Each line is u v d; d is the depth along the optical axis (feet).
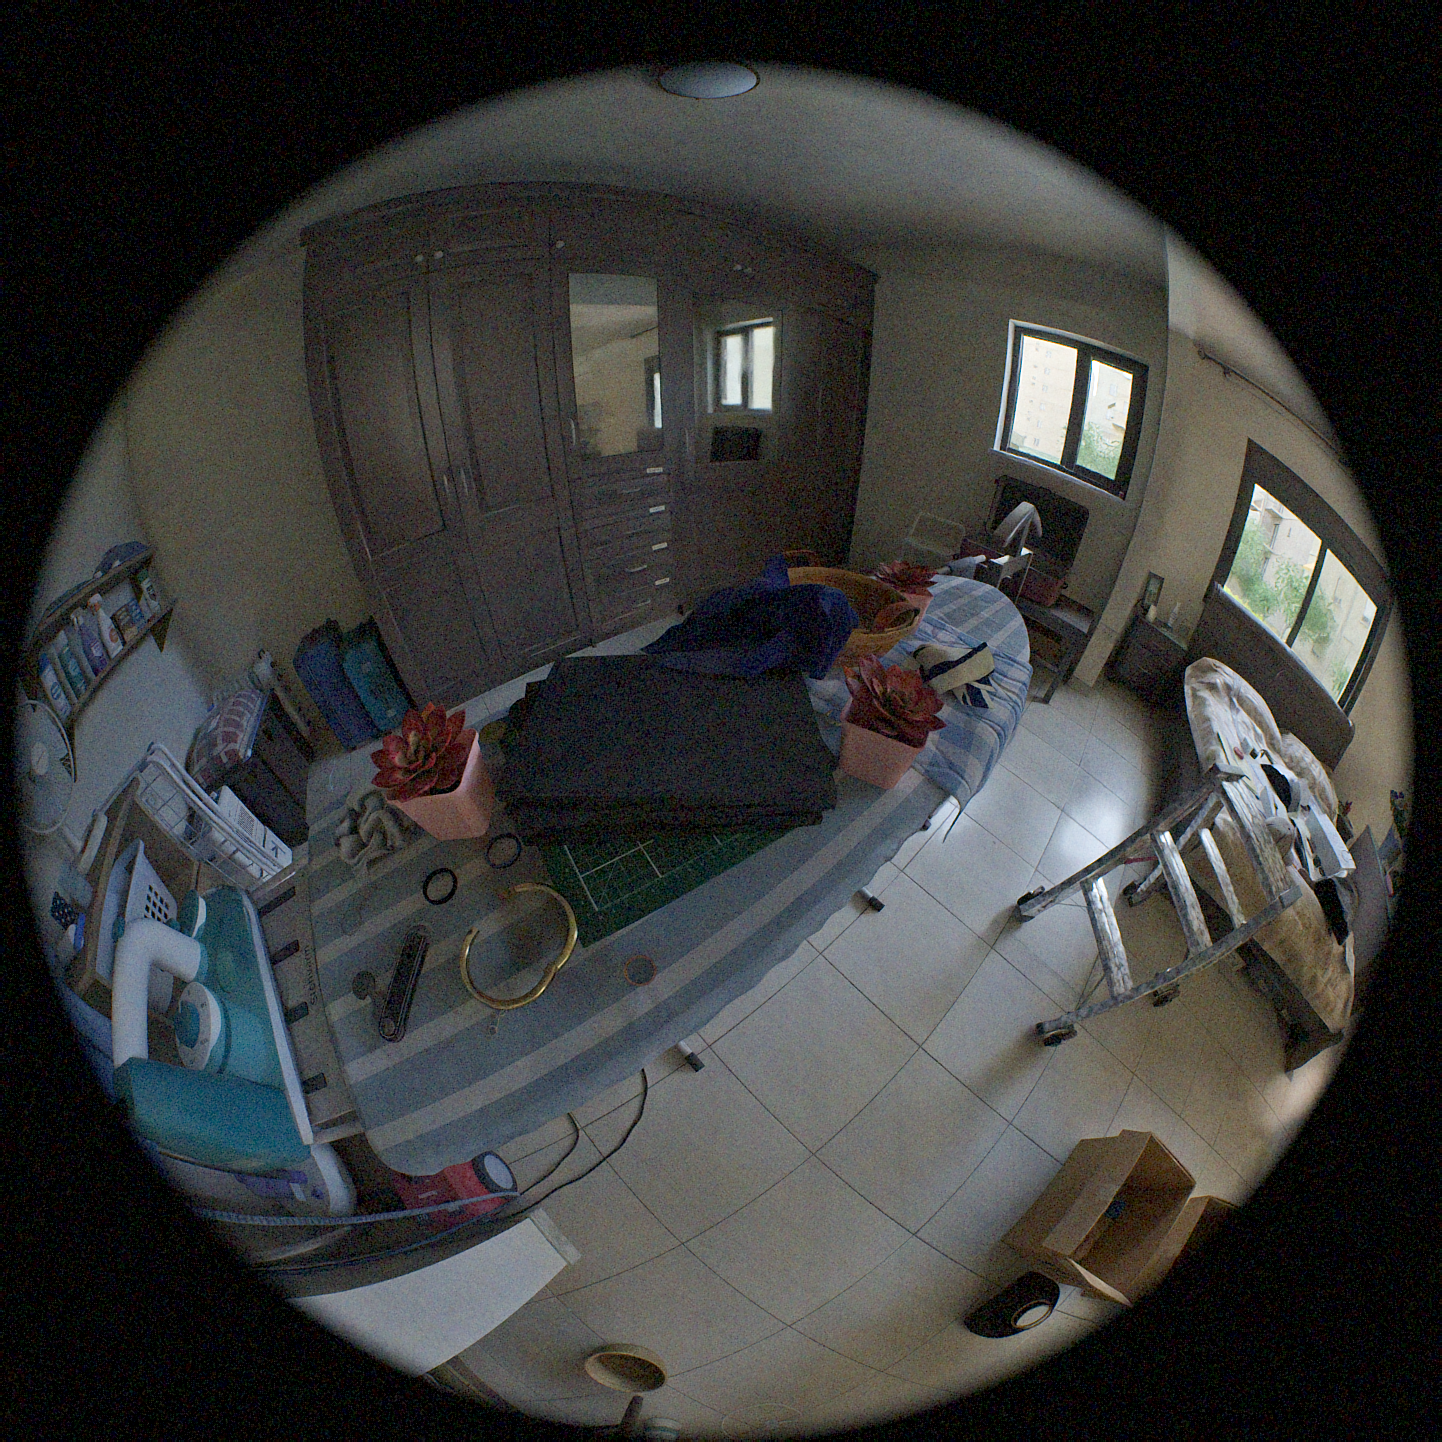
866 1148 2.160
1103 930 2.391
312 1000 0.619
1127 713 6.098
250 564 3.438
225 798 2.638
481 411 3.604
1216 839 2.258
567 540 5.625
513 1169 1.951
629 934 0.825
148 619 1.641
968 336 4.458
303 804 4.288
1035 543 6.124
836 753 1.204
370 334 1.912
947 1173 1.839
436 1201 1.231
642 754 0.929
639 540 6.415
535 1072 0.598
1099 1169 1.025
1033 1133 1.878
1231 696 3.713
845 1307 0.973
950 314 4.329
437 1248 0.964
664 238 2.804
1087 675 6.232
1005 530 2.264
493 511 4.642
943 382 5.628
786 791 0.859
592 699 1.073
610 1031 0.674
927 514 7.451
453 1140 0.459
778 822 0.941
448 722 0.923
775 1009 3.125
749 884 0.912
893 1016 2.989
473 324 2.661
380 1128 0.428
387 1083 0.510
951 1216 1.502
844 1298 1.059
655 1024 0.688
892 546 9.161
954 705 1.371
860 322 5.480
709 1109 2.506
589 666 1.187
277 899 0.790
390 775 0.791
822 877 0.919
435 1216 1.127
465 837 0.978
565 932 0.821
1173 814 2.020
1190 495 3.685
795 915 0.854
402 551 4.089
